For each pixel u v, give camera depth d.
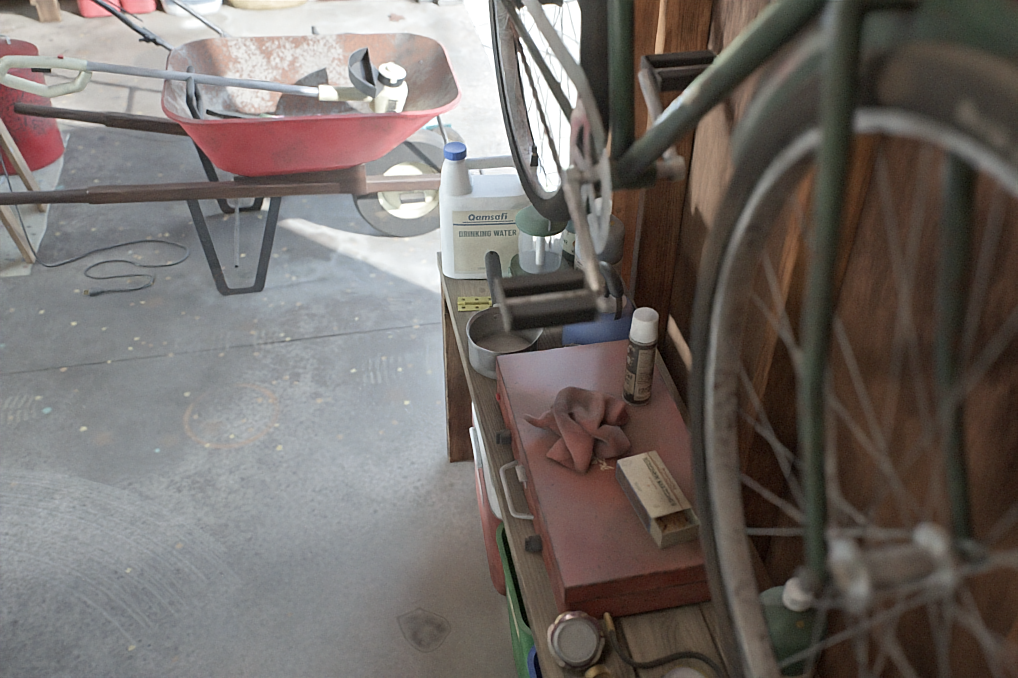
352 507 2.396
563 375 1.717
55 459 2.506
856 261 1.424
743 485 1.724
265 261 3.017
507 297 1.042
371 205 3.167
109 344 2.852
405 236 3.265
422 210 3.241
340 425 2.610
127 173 3.584
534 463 1.558
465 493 2.435
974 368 1.186
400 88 2.948
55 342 2.856
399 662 2.076
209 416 2.631
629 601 1.431
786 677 1.309
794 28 0.701
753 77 1.685
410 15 4.734
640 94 2.141
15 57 2.677
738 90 1.750
